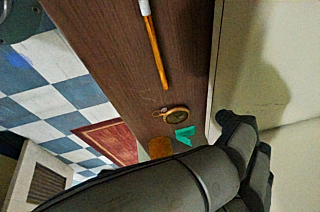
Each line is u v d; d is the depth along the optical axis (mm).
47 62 953
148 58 190
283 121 210
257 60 117
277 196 178
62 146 1709
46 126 1406
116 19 151
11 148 1521
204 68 218
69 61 974
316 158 191
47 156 1698
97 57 177
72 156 1924
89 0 135
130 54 182
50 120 1355
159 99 252
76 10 139
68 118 1377
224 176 50
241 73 132
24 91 1086
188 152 57
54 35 845
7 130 1354
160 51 186
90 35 158
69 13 140
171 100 259
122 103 243
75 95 1191
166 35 172
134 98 239
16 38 781
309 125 213
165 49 185
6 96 1091
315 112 206
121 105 246
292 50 115
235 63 134
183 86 238
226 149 60
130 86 219
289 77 139
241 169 56
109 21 151
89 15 144
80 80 1096
